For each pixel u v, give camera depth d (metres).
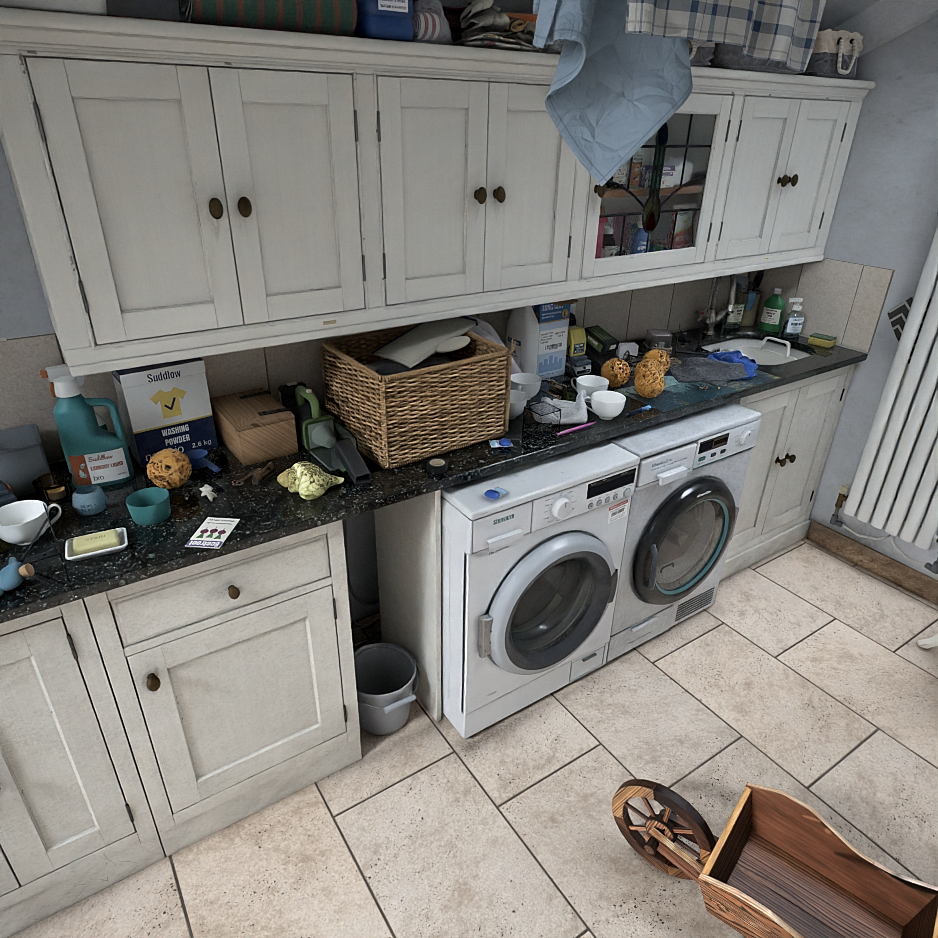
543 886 1.677
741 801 1.596
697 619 2.592
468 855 1.744
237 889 1.657
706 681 2.304
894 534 2.666
